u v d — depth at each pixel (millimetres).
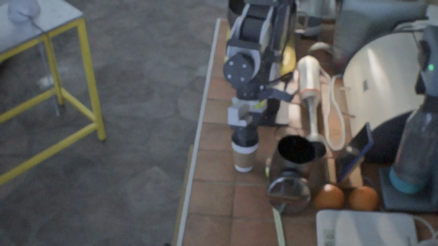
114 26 3532
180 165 2551
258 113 1214
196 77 3089
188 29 3493
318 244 1077
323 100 1462
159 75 3103
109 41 3390
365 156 1264
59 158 2588
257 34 1095
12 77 3106
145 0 3806
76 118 2815
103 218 2304
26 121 2797
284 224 1140
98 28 3516
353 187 1208
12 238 2212
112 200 2383
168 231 2254
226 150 1314
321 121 1393
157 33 3457
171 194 2412
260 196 1201
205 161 1286
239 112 1105
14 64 3213
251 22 1102
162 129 2747
